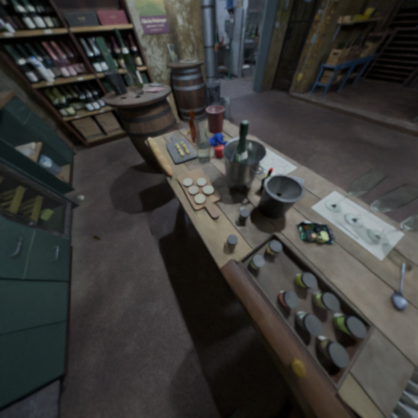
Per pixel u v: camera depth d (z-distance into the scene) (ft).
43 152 5.857
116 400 2.564
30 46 5.436
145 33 6.843
